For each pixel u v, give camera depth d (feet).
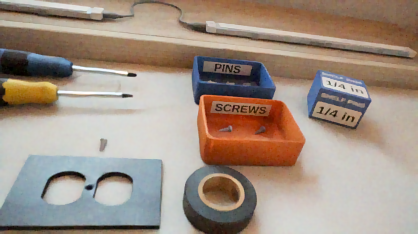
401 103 1.526
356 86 1.226
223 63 1.333
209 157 0.898
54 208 0.693
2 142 0.855
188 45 1.365
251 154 0.912
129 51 1.346
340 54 1.609
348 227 0.816
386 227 0.838
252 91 1.164
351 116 1.201
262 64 1.344
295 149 0.924
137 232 0.700
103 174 0.801
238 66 1.352
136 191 0.775
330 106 1.199
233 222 0.699
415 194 0.973
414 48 1.974
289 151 0.926
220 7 1.969
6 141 0.861
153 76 1.317
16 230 0.653
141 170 0.836
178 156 0.933
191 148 0.974
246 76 1.391
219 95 1.155
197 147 0.983
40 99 0.977
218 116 1.103
